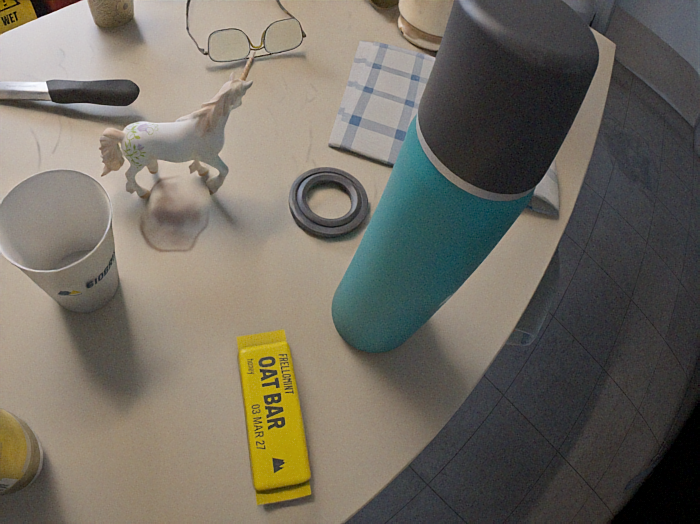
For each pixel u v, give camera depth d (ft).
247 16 1.960
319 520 0.523
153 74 1.702
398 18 1.845
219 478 0.645
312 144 1.339
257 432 0.679
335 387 0.766
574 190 0.972
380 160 1.230
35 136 1.505
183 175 1.309
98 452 0.712
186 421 0.760
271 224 1.138
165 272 1.066
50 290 0.874
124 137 1.126
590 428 1.313
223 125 1.113
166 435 0.738
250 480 0.631
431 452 1.930
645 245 2.327
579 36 0.322
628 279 2.189
